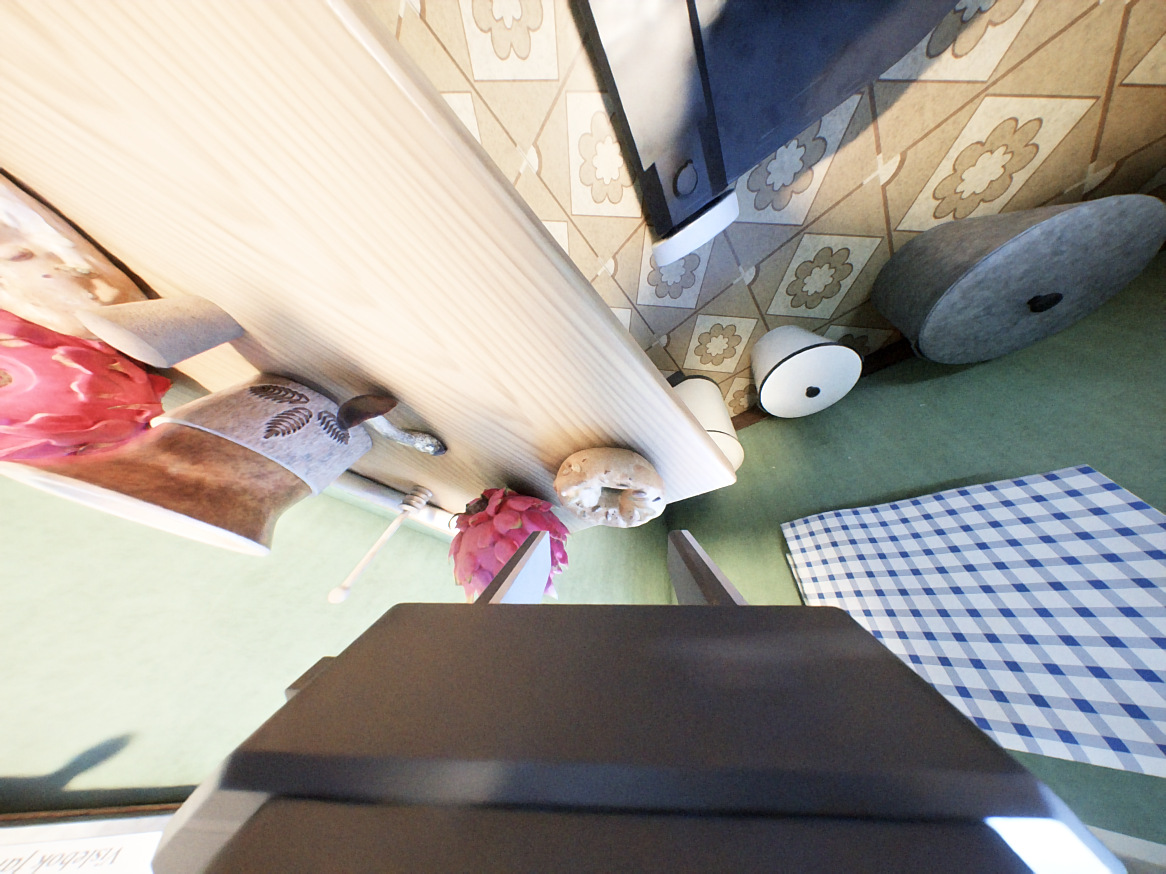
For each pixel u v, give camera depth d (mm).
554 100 530
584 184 617
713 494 905
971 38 414
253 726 227
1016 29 402
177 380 189
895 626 409
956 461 528
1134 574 305
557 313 111
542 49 487
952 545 417
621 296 789
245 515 139
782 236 631
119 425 157
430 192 87
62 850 160
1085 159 480
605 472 155
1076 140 467
